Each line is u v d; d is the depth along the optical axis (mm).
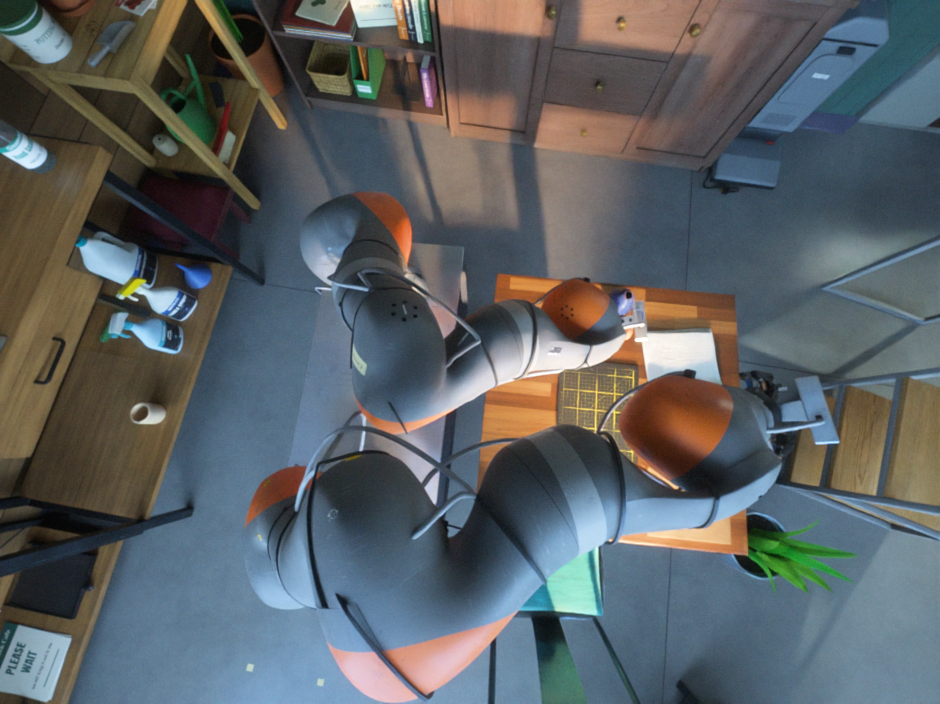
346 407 1111
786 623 1579
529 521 362
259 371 1822
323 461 397
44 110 1388
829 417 504
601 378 1051
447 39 1550
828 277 1909
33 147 981
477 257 1943
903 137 2083
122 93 1641
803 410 524
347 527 331
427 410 551
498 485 390
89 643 1577
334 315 1172
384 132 2109
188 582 1625
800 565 1256
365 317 496
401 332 473
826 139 2083
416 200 2016
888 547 1639
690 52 1447
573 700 921
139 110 1724
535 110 1810
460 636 335
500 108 1843
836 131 2089
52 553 1129
